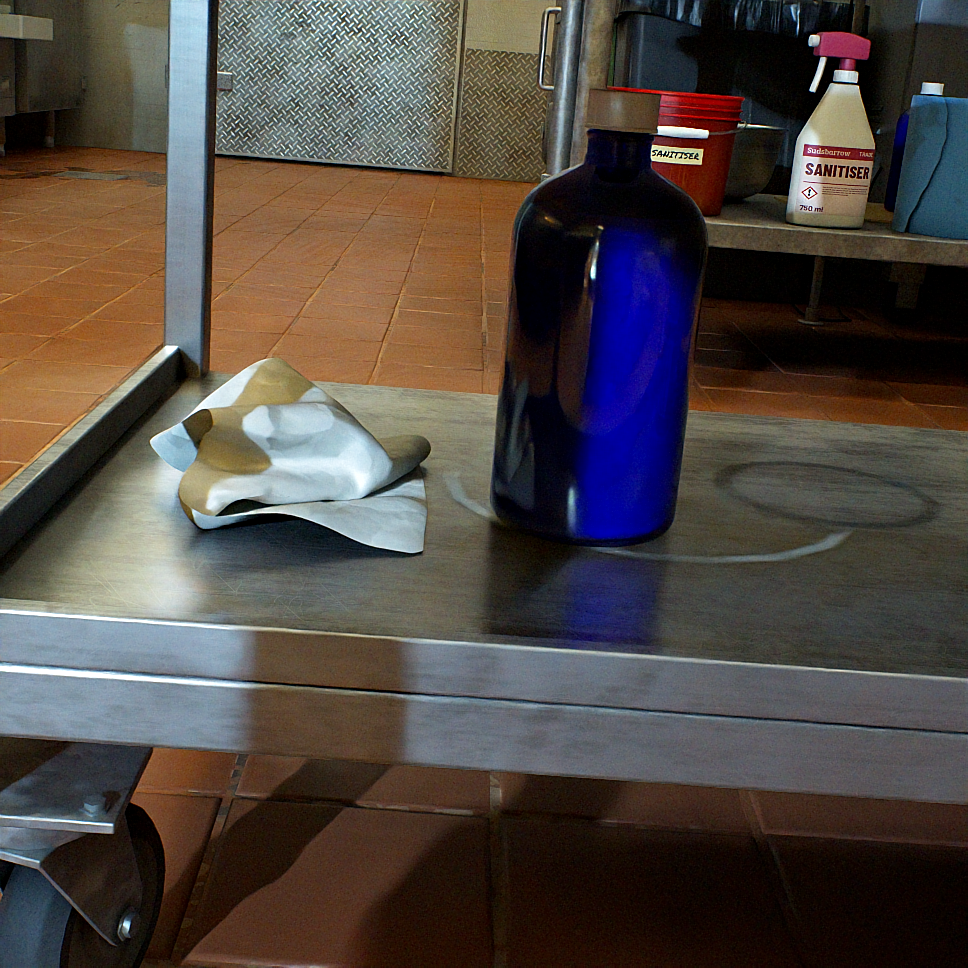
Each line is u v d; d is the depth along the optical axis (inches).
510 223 158.68
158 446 27.82
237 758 33.71
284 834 30.43
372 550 25.35
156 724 19.82
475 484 29.91
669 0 106.42
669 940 27.83
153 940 26.50
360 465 27.67
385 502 26.65
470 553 25.62
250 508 26.89
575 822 32.08
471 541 26.27
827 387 82.78
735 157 86.22
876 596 25.13
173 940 26.60
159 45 214.29
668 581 25.01
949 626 23.96
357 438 27.40
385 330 88.82
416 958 26.59
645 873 30.11
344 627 19.60
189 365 37.19
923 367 91.53
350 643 19.45
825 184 77.33
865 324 107.23
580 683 19.62
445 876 29.37
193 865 29.04
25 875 22.33
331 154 217.61
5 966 22.12
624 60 109.54
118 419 30.81
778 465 33.48
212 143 36.10
